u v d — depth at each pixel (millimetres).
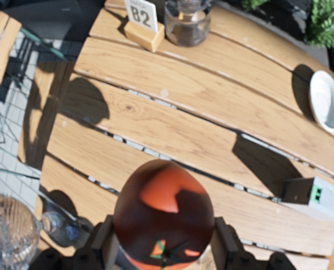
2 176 1027
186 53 309
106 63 314
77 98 306
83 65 316
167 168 105
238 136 283
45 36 1131
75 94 308
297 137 278
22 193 1002
